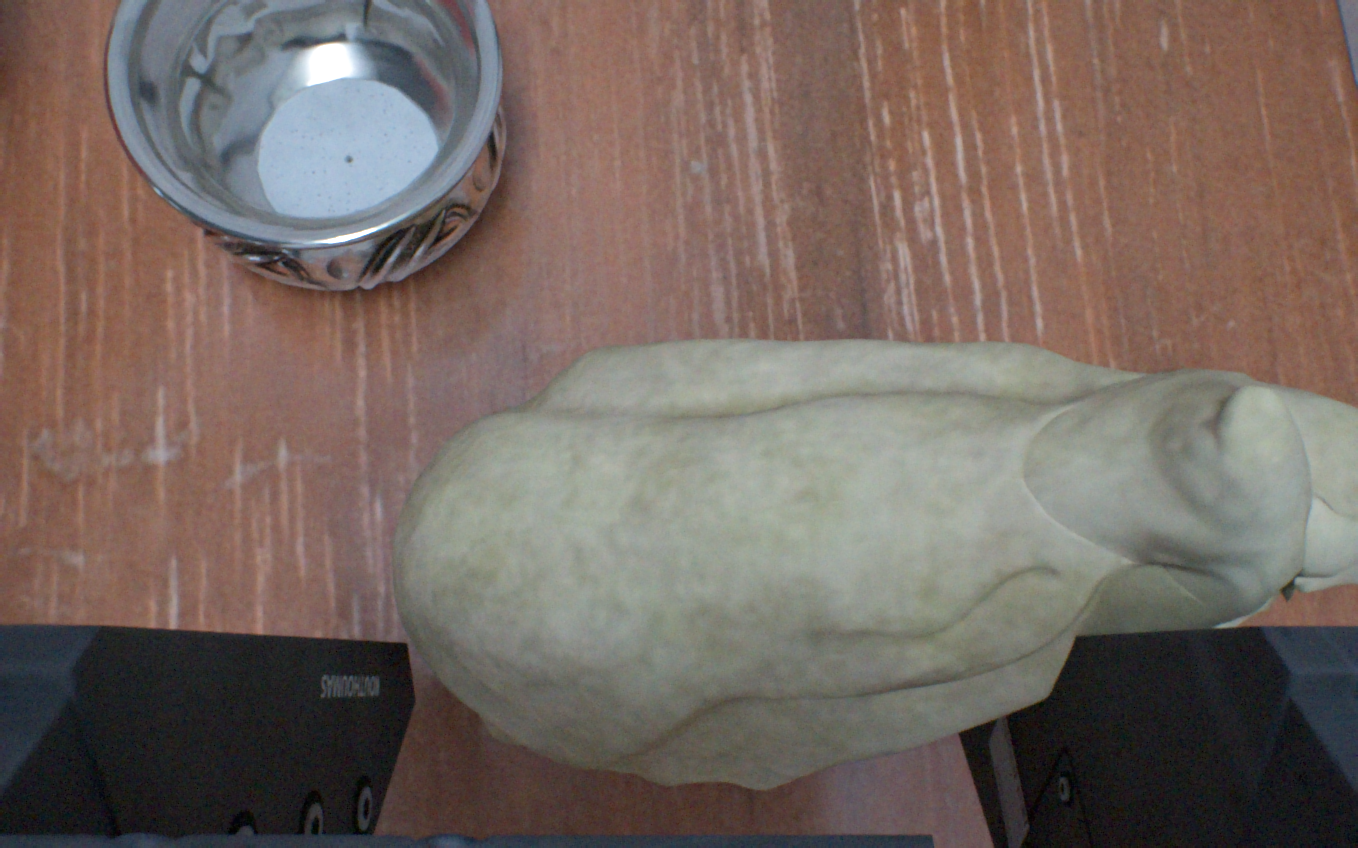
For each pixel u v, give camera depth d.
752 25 0.265
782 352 0.140
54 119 0.245
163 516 0.231
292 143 0.244
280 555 0.232
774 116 0.261
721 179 0.257
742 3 0.266
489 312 0.246
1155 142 0.269
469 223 0.229
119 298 0.239
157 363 0.237
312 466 0.236
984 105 0.267
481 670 0.142
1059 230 0.262
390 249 0.218
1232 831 0.083
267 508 0.234
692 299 0.251
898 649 0.121
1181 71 0.273
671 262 0.252
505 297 0.247
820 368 0.136
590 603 0.129
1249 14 0.278
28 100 0.245
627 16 0.262
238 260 0.219
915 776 0.236
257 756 0.108
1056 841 0.122
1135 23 0.275
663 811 0.230
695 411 0.138
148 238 0.242
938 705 0.128
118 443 0.233
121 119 0.201
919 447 0.117
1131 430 0.102
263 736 0.109
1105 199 0.265
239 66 0.240
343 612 0.231
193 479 0.233
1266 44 0.277
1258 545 0.100
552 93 0.257
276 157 0.243
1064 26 0.273
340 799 0.134
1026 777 0.133
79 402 0.234
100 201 0.243
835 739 0.135
